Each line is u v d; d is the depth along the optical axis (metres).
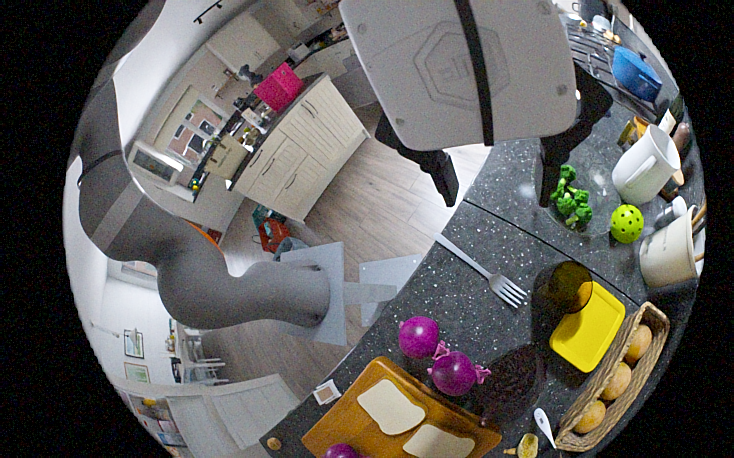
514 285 0.256
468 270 0.306
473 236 0.324
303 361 1.280
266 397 0.798
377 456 0.172
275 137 1.237
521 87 0.051
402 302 0.333
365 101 1.766
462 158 1.400
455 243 0.334
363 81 1.513
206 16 0.718
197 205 2.299
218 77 1.892
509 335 0.230
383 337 0.318
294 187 1.594
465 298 0.289
